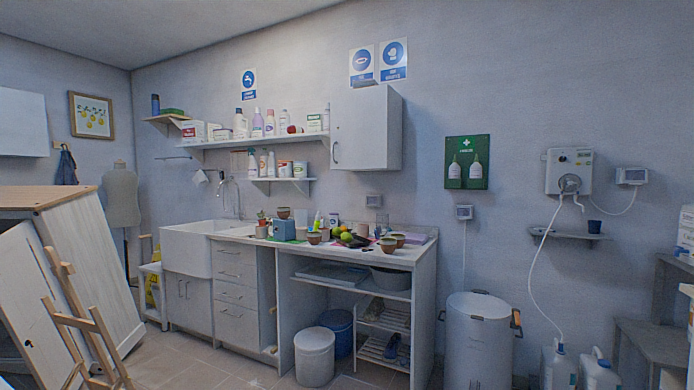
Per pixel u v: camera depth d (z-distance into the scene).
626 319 1.444
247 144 2.501
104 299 1.845
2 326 1.988
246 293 1.904
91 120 3.032
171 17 2.250
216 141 2.426
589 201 1.506
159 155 3.217
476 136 1.721
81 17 2.247
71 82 2.899
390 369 1.894
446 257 1.863
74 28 2.409
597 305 1.523
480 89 1.700
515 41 1.602
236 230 2.106
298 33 2.253
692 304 1.224
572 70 1.497
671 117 1.344
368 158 1.735
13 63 2.547
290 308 1.892
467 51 1.716
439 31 1.779
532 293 1.656
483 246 1.756
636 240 1.432
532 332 1.671
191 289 2.166
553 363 1.386
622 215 1.450
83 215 1.703
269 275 1.952
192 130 2.672
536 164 1.600
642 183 1.347
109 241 1.883
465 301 1.523
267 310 1.946
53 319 1.361
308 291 2.075
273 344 1.984
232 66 2.603
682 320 1.378
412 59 1.867
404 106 1.914
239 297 1.899
